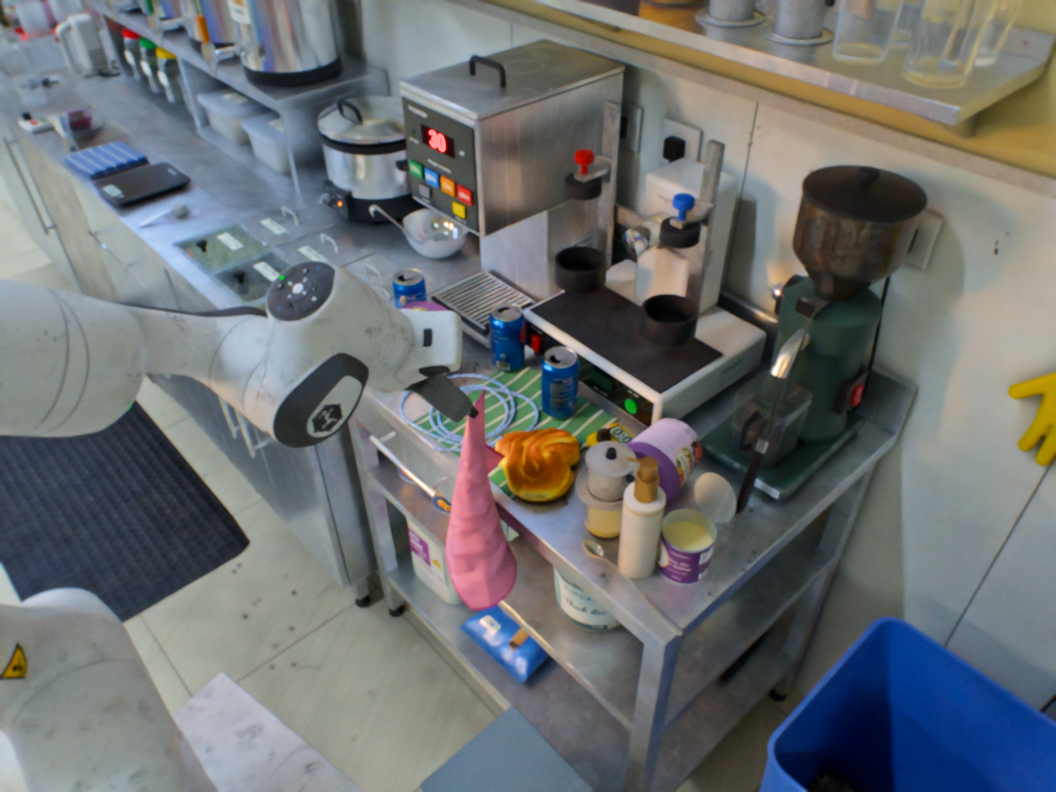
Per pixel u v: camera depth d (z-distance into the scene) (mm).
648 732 1270
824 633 1771
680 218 1198
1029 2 986
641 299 1498
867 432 1378
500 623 1799
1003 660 1441
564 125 1388
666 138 1441
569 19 1547
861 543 1570
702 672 1376
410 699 1929
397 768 1803
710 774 1792
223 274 1784
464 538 1182
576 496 1267
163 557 2247
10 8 3682
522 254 1586
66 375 559
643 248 1321
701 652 1405
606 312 1483
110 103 2540
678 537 1137
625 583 1140
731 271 1508
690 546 1124
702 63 1368
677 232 1193
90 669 677
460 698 1930
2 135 2746
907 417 1363
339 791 976
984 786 1386
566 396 1362
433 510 1655
